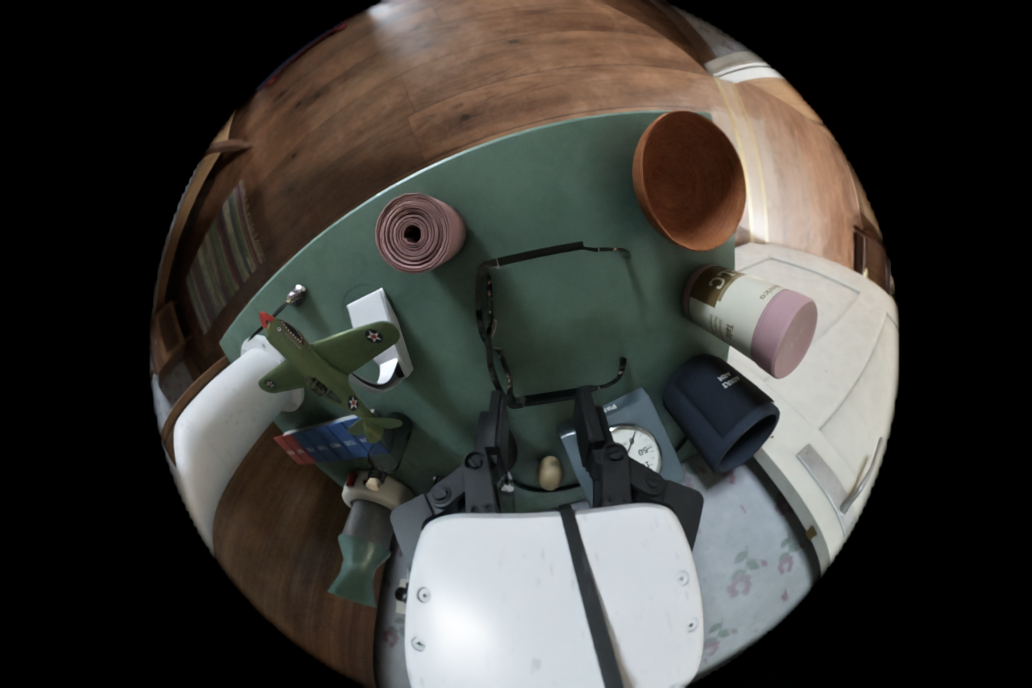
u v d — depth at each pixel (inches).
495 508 3.20
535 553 2.38
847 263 38.09
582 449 4.74
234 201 20.94
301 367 4.57
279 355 8.34
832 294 15.45
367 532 10.32
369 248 7.32
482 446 4.42
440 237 5.24
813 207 30.21
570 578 2.05
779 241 35.75
